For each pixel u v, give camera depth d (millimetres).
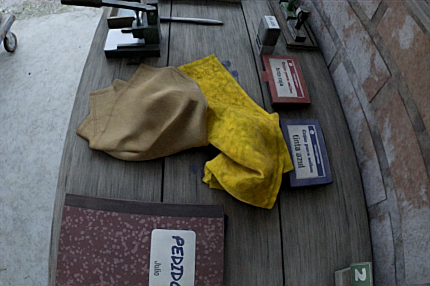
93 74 466
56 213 333
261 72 453
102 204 325
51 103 1361
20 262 903
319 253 305
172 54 492
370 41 339
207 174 358
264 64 463
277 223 333
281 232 328
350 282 260
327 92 454
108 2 402
